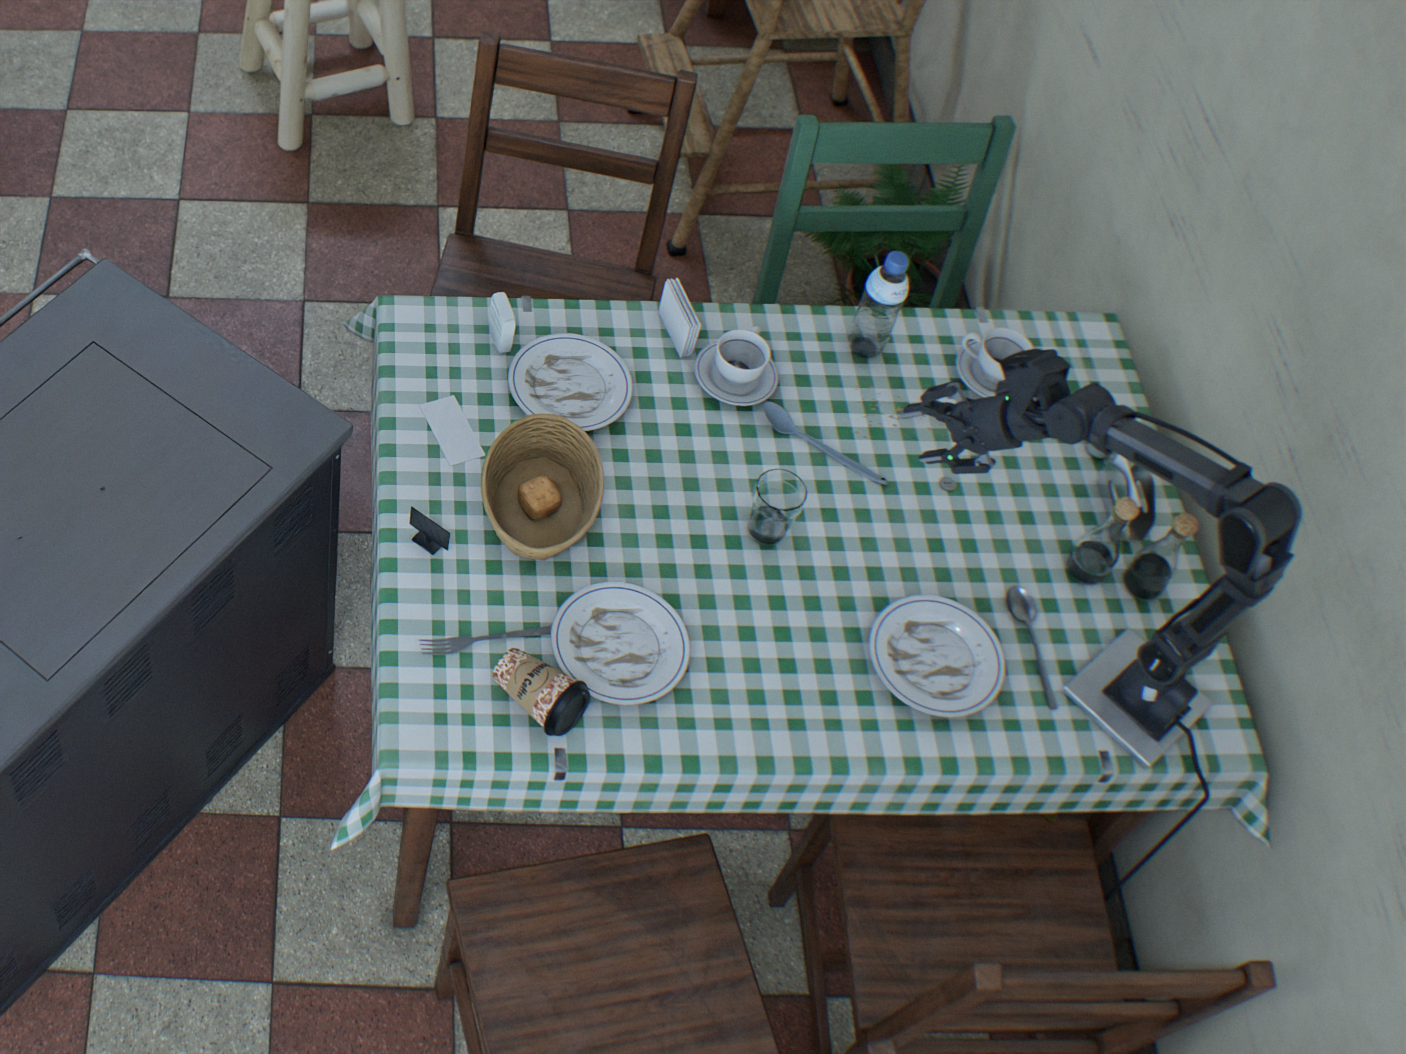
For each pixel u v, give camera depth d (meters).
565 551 2.361
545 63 2.872
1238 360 2.377
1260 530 1.829
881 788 2.160
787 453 2.461
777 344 2.595
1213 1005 1.891
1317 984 2.056
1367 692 2.003
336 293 3.678
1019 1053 2.194
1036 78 3.155
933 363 2.564
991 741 2.152
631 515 2.398
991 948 2.267
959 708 2.165
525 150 3.007
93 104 4.084
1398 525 1.957
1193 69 2.527
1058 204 3.047
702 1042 2.202
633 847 2.389
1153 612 2.268
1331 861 2.054
